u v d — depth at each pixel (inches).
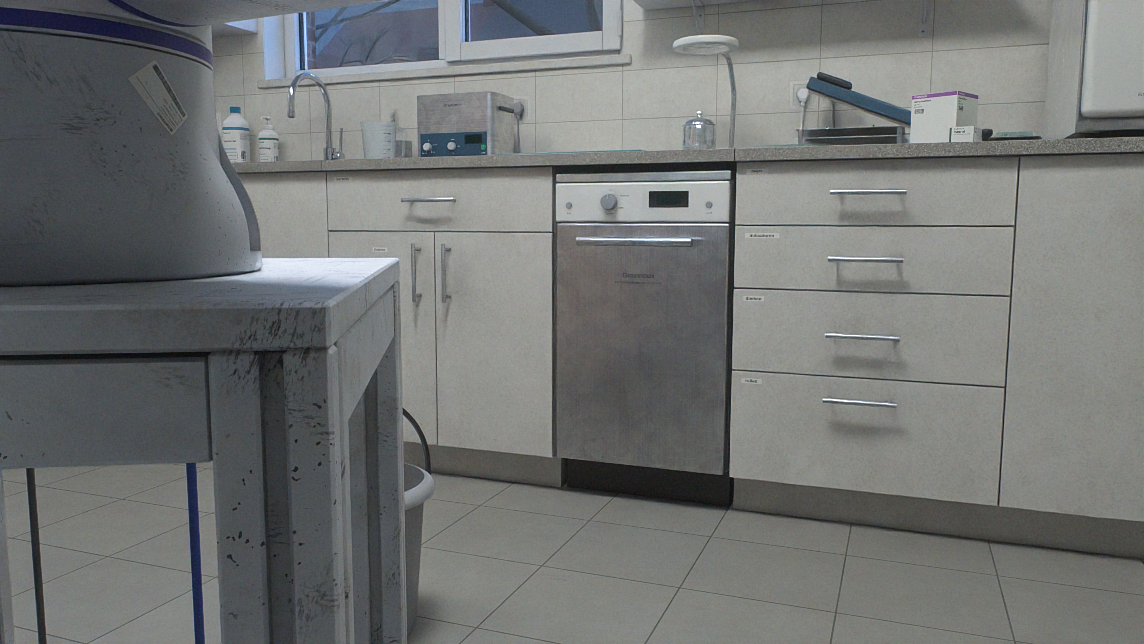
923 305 75.33
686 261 82.30
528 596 65.90
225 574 11.44
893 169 75.05
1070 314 71.30
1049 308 71.81
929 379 75.80
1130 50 67.79
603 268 85.42
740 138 101.96
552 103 110.04
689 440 84.08
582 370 87.39
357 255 96.07
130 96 15.20
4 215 13.61
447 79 115.07
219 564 11.44
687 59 103.24
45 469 99.19
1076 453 72.23
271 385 11.51
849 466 79.08
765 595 66.17
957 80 92.97
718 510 85.64
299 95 123.89
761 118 100.84
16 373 10.89
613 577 69.45
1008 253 72.49
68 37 14.43
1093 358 71.03
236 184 18.06
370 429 24.25
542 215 87.48
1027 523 76.50
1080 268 70.69
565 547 75.82
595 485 91.83
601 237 82.86
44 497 89.17
